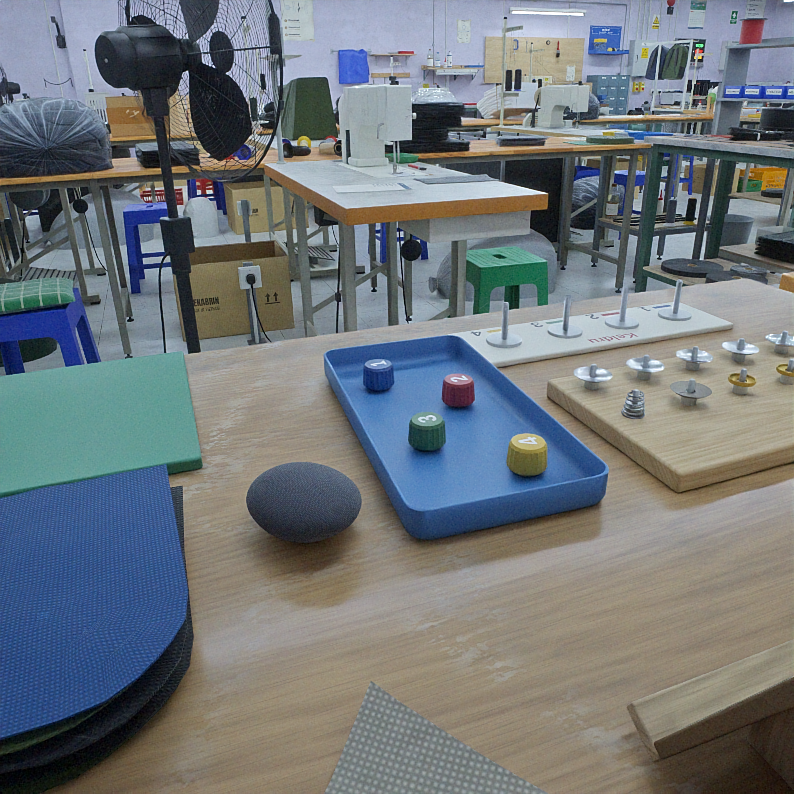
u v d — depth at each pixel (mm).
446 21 9056
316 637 284
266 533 352
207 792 220
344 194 1766
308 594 309
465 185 1888
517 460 388
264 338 2952
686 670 263
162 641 245
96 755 225
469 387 471
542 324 635
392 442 436
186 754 233
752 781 219
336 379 484
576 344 584
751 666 243
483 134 4585
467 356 549
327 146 2807
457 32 9182
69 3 7426
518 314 683
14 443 429
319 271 3871
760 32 2931
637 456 407
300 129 3707
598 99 9602
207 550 340
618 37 10029
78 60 7676
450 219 1706
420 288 3656
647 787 219
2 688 227
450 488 384
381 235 4143
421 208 1618
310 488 326
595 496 362
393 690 258
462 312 2130
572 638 281
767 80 11192
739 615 290
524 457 384
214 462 421
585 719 244
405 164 2446
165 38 1425
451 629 287
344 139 2441
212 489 392
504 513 347
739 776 221
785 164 2456
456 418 465
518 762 229
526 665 268
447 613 296
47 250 3348
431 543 342
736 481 389
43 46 7596
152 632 250
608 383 488
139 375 530
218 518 365
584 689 256
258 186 5448
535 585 312
